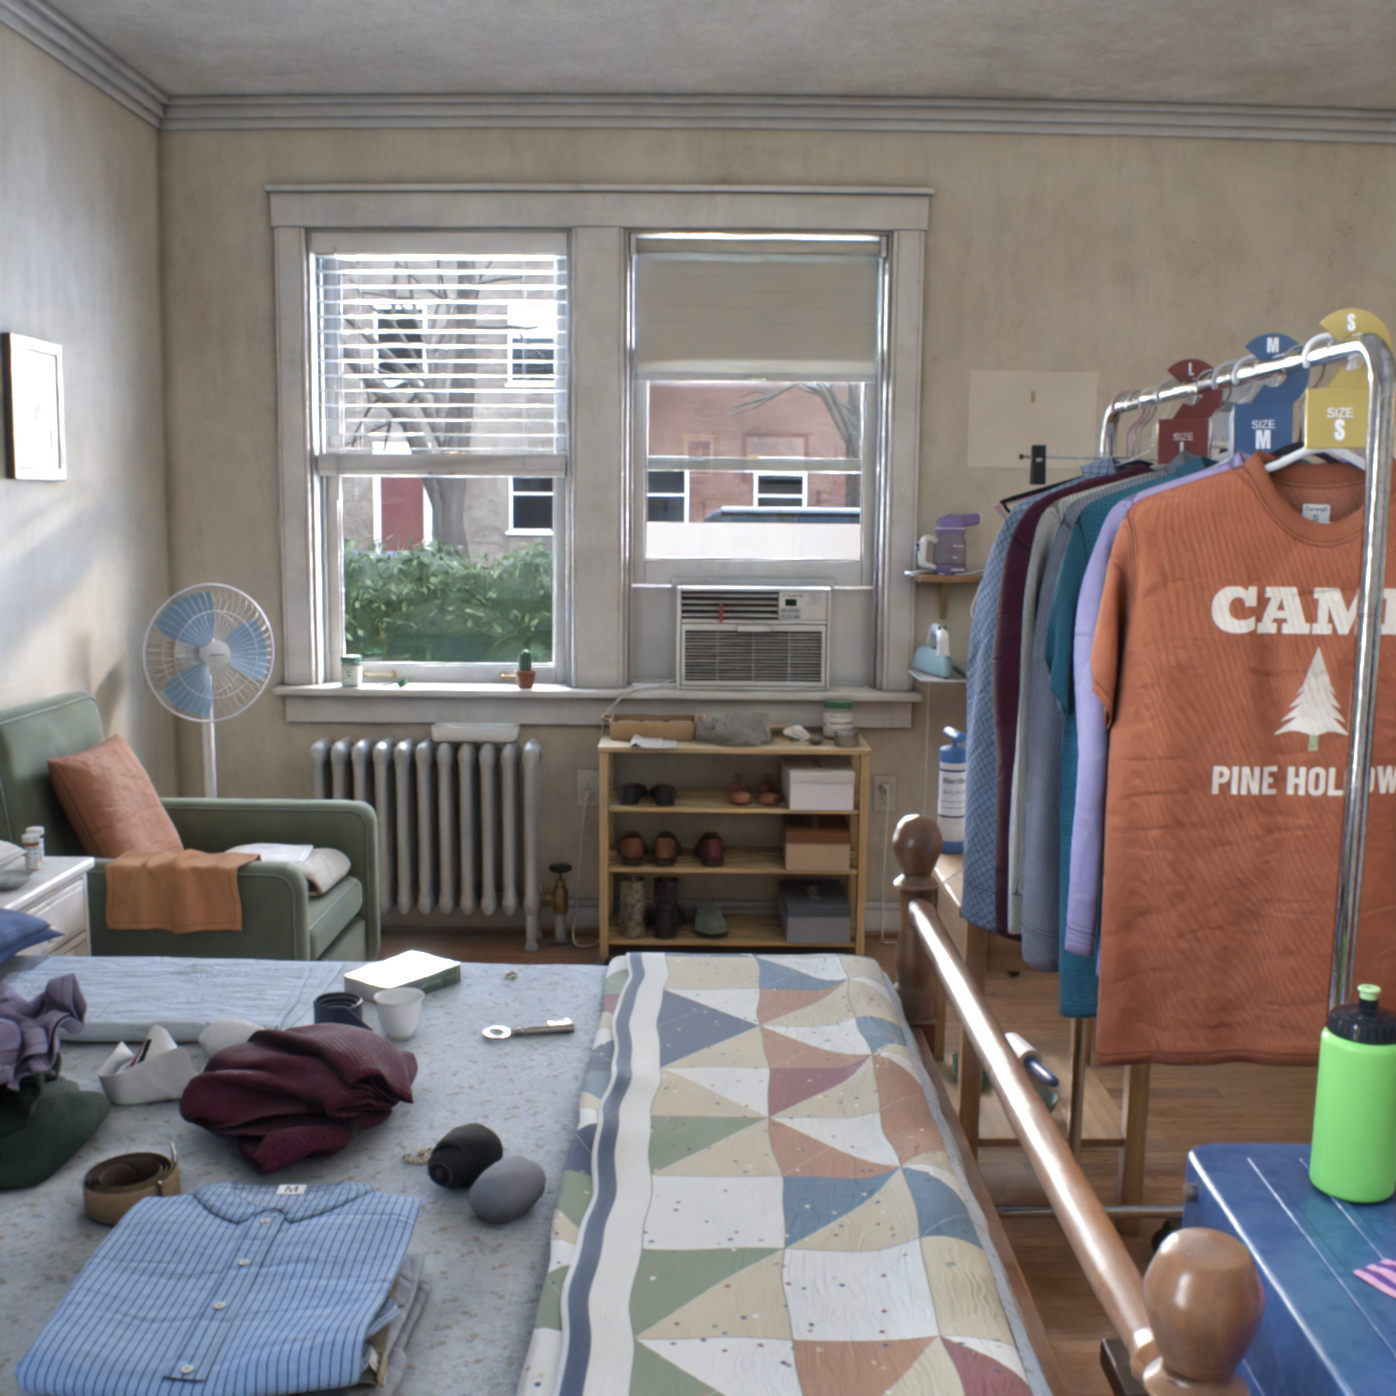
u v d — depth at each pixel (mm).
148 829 3364
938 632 4130
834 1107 1718
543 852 4510
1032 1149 1416
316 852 3502
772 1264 1354
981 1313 1259
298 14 3462
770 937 4259
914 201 4210
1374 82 3874
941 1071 2942
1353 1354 1018
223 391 4320
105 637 3917
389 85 4063
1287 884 1564
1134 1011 1593
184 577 4398
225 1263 1222
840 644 4516
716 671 4384
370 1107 1632
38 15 3360
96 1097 1650
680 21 3515
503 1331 1272
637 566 4470
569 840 4504
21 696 3427
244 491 4361
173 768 4439
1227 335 4279
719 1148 1605
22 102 3358
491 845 4298
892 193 4196
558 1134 1679
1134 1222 2634
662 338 4335
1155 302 4268
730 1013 2044
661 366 4347
